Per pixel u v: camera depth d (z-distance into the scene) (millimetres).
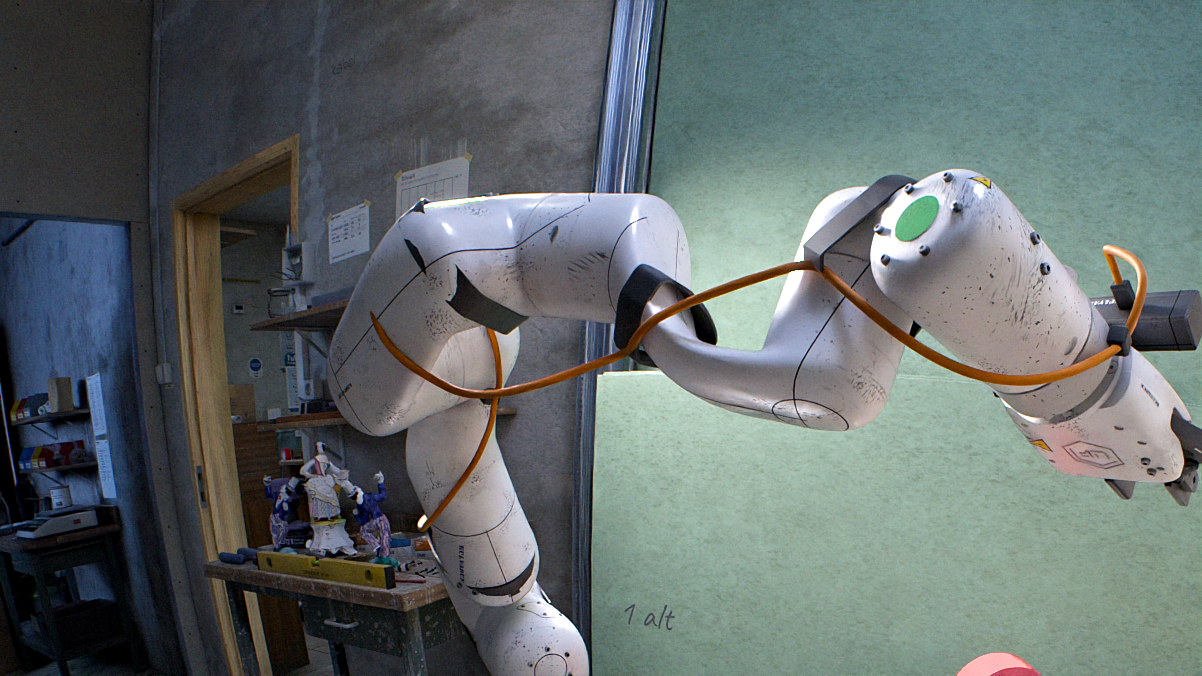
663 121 1228
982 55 1021
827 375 333
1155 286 1060
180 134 1726
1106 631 1115
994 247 272
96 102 1549
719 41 1144
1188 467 427
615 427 1298
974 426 1101
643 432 1282
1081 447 423
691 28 1150
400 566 1529
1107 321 392
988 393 1080
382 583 1388
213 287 2096
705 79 1177
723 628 1329
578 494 1665
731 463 1244
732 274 1282
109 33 1481
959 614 1186
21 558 2277
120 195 1767
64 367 2447
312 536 1818
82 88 1482
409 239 336
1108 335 342
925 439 1130
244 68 1552
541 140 1380
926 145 1104
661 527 1319
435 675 2050
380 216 1580
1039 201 1077
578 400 1437
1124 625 1103
